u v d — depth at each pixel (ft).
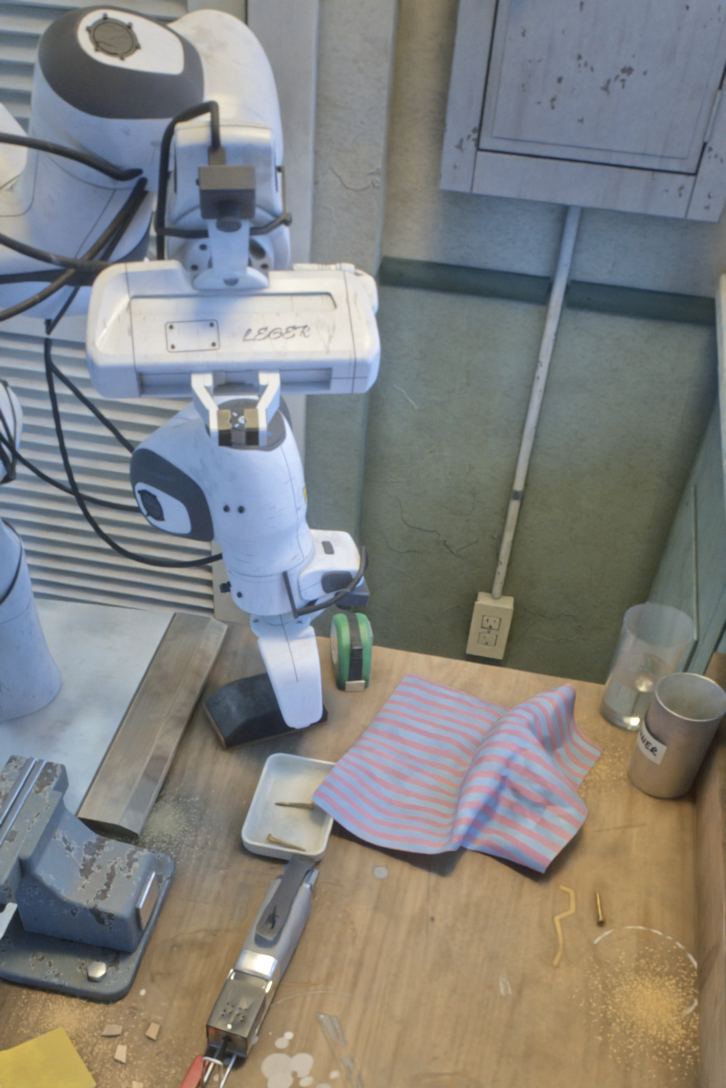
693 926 3.299
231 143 2.170
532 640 6.420
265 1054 2.965
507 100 4.150
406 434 5.608
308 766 3.629
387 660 4.052
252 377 2.376
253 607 3.321
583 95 4.085
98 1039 2.976
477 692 3.954
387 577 6.307
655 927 3.291
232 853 3.421
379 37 4.158
